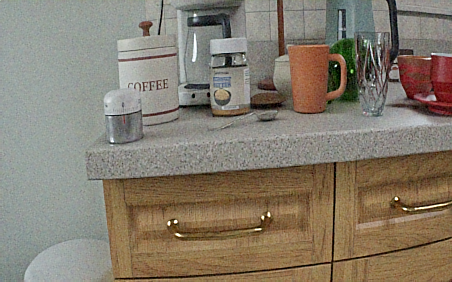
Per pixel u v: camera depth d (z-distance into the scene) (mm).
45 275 905
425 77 759
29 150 1220
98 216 1258
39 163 1227
